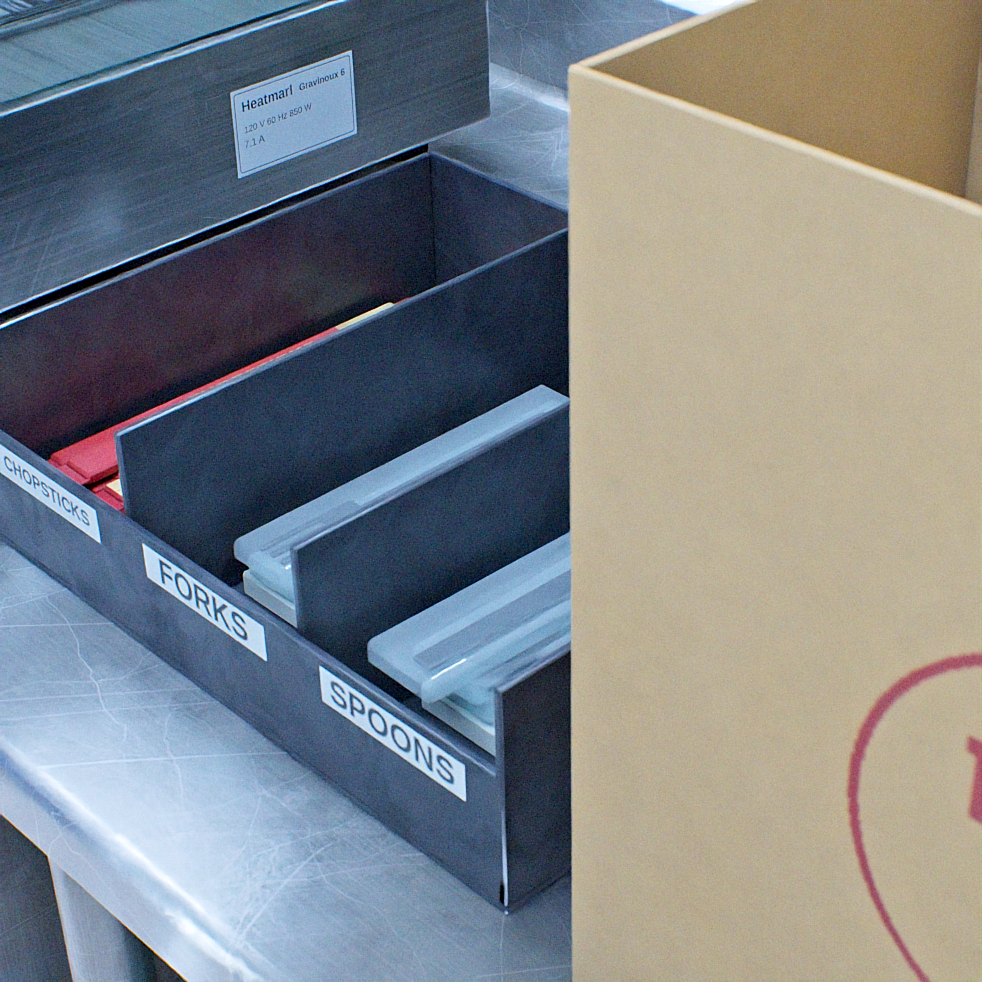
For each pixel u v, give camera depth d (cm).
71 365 90.7
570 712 69.0
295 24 111.0
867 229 44.3
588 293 51.9
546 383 96.7
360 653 77.6
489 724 77.3
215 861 73.9
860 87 57.7
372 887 72.6
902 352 45.0
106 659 84.0
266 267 96.5
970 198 64.1
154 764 78.4
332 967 69.4
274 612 85.5
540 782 69.4
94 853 75.4
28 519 88.2
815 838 54.1
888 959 53.9
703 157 47.0
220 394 82.5
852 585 49.2
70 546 86.1
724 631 53.4
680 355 50.3
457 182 100.5
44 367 89.7
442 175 101.1
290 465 86.9
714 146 46.6
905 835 51.4
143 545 80.7
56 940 109.0
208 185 111.2
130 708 81.3
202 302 94.6
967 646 47.2
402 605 78.2
